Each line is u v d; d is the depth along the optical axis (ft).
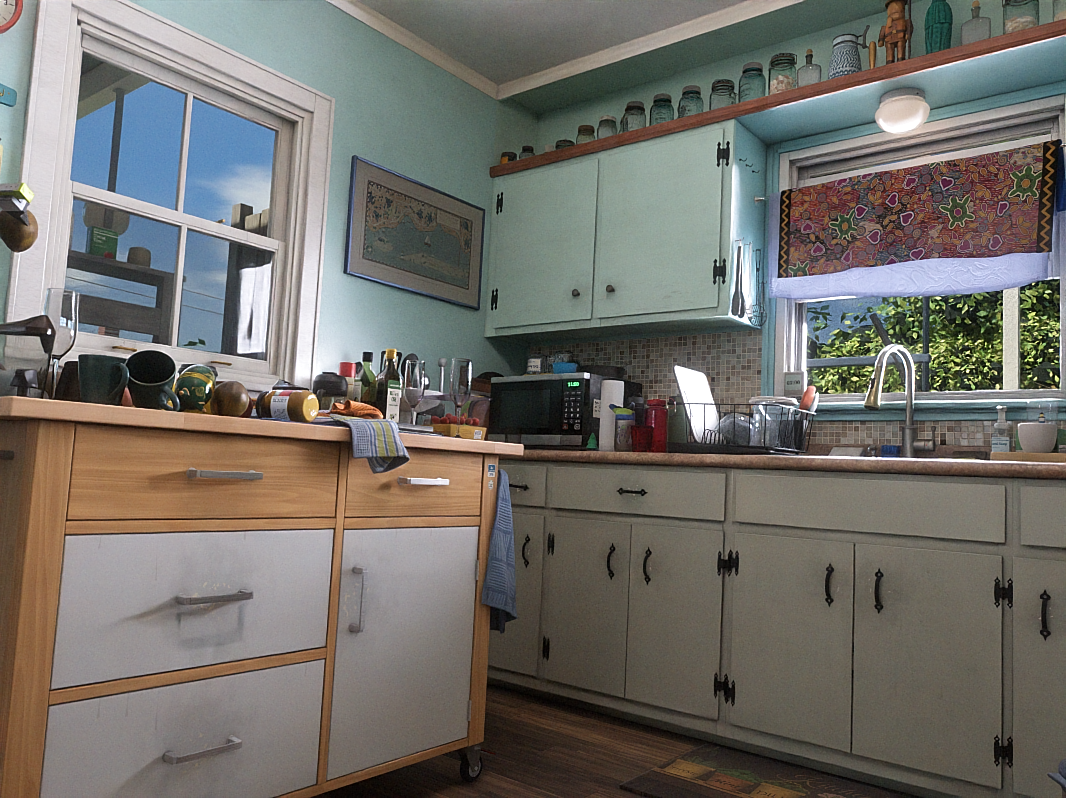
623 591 9.206
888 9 9.116
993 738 6.867
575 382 10.633
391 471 6.435
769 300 10.600
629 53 11.110
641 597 9.058
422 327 11.334
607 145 11.139
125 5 8.175
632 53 11.086
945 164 9.112
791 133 10.441
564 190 11.575
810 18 10.306
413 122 11.259
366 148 10.611
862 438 9.732
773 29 10.595
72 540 4.606
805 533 8.049
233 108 9.409
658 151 10.667
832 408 9.797
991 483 7.096
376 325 10.697
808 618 7.909
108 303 8.431
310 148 9.898
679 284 10.283
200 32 8.854
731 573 8.482
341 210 10.285
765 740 8.096
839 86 9.214
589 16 10.506
